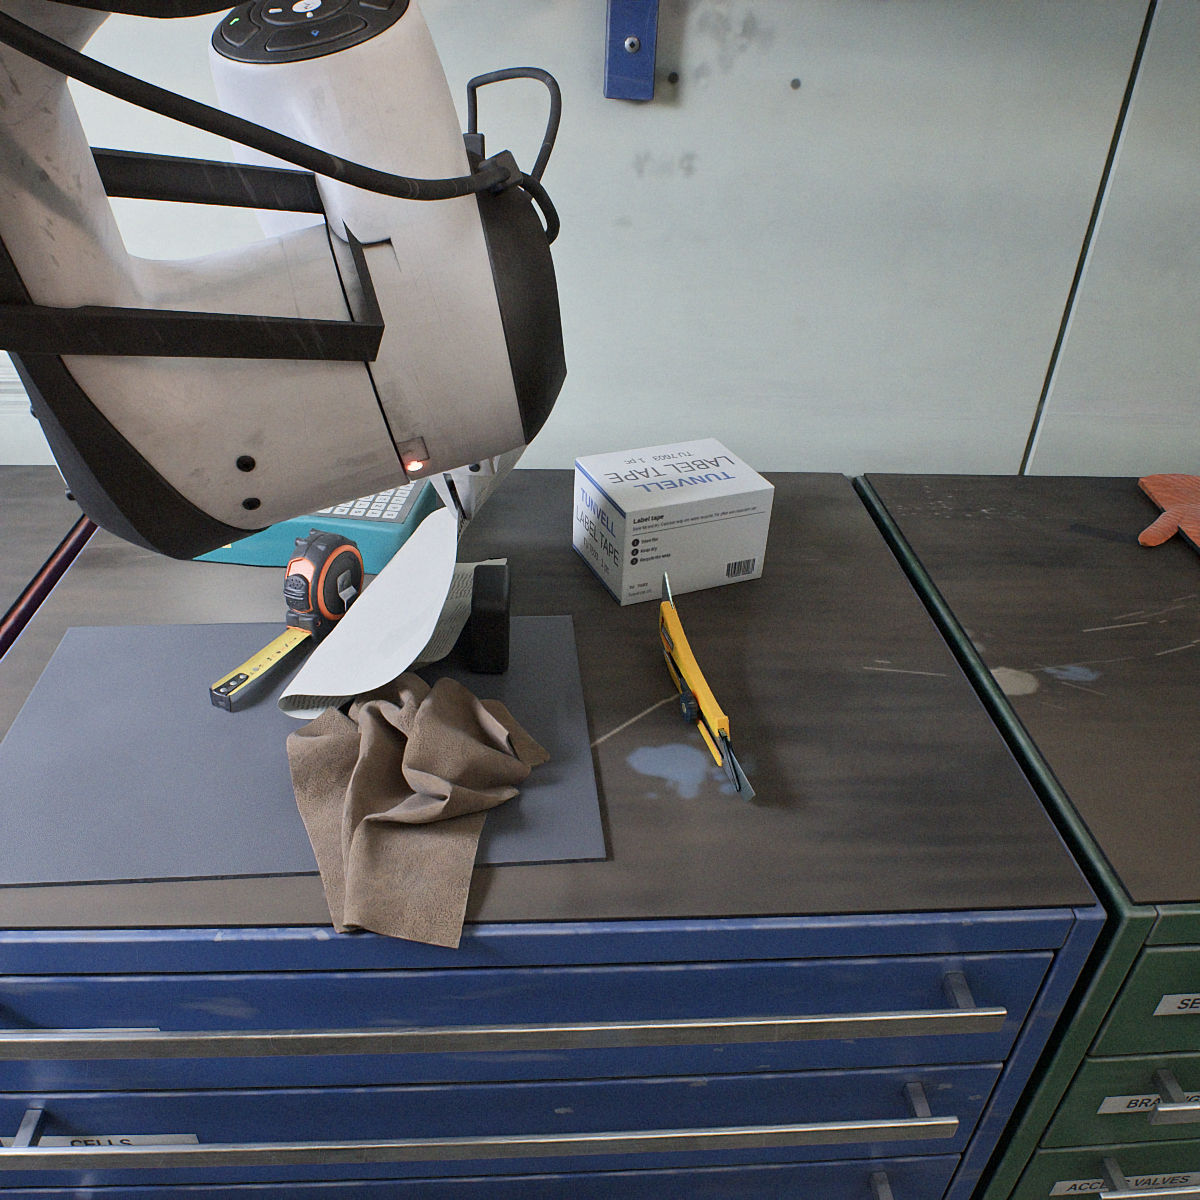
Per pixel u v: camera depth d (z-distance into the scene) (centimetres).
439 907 52.7
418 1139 58.5
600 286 90.8
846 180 87.1
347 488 35.0
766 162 85.9
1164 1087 63.5
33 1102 58.7
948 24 80.8
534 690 69.1
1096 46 82.3
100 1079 57.8
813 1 79.4
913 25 80.7
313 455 33.1
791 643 75.8
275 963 53.0
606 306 91.8
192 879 54.2
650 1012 57.3
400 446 34.0
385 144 32.5
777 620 78.3
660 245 89.1
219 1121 60.8
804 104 83.5
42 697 66.1
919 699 70.6
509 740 60.7
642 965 55.3
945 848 58.7
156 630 73.0
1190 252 92.5
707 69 81.6
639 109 83.0
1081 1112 66.7
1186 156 87.7
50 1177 63.2
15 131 21.9
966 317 94.5
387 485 36.0
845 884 56.1
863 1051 60.9
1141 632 79.1
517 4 78.2
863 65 82.2
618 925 53.6
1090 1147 69.7
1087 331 96.1
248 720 65.1
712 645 75.1
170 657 70.4
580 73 81.2
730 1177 68.2
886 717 68.8
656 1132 59.5
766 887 55.7
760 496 78.9
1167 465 104.7
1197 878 57.4
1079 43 82.1
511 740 60.3
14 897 52.7
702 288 91.5
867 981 57.1
